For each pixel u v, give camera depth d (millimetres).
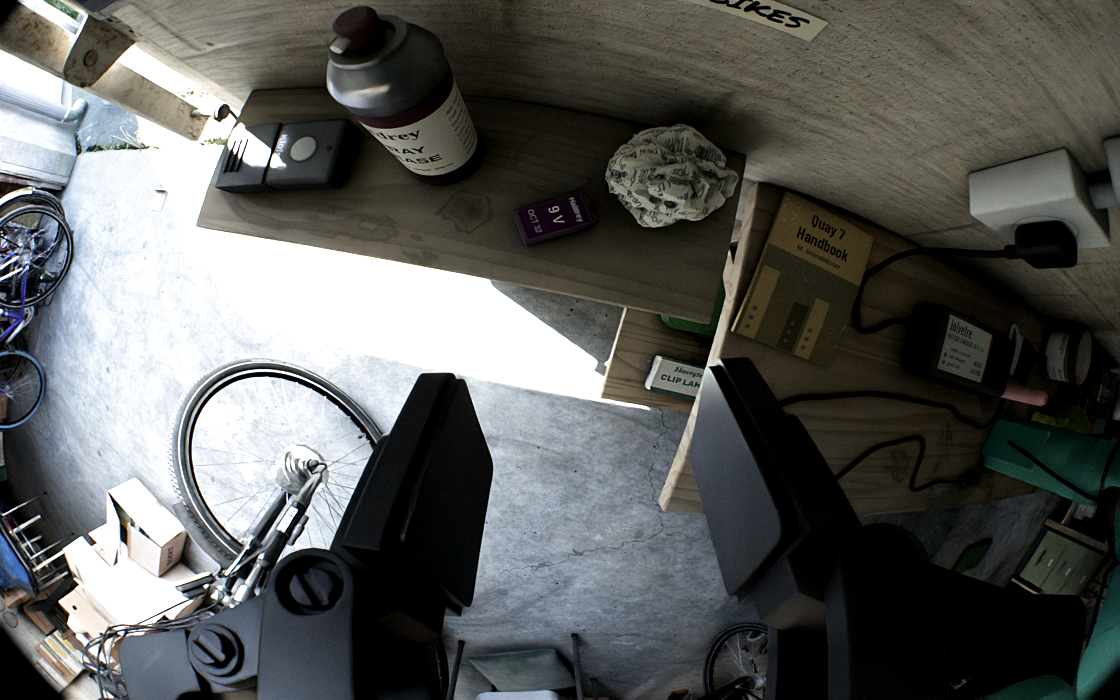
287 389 1144
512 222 264
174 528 1055
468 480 65
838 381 331
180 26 115
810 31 119
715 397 64
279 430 1149
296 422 1152
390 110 142
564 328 1193
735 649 1346
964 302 340
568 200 249
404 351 1165
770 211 317
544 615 1257
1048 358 351
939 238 296
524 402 1199
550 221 249
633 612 1281
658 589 1279
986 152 143
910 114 149
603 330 1201
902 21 88
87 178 970
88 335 1038
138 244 1049
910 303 333
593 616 1271
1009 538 1511
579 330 1196
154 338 1084
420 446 52
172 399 1105
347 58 111
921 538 1384
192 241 1079
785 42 134
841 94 160
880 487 345
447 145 199
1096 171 85
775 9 113
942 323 291
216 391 712
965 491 362
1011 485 376
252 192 248
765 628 1100
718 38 147
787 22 119
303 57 195
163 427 1105
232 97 299
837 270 318
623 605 1275
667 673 1332
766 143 246
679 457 335
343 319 1146
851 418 335
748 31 135
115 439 1078
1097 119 56
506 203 263
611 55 183
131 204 1029
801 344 319
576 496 1229
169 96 227
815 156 241
